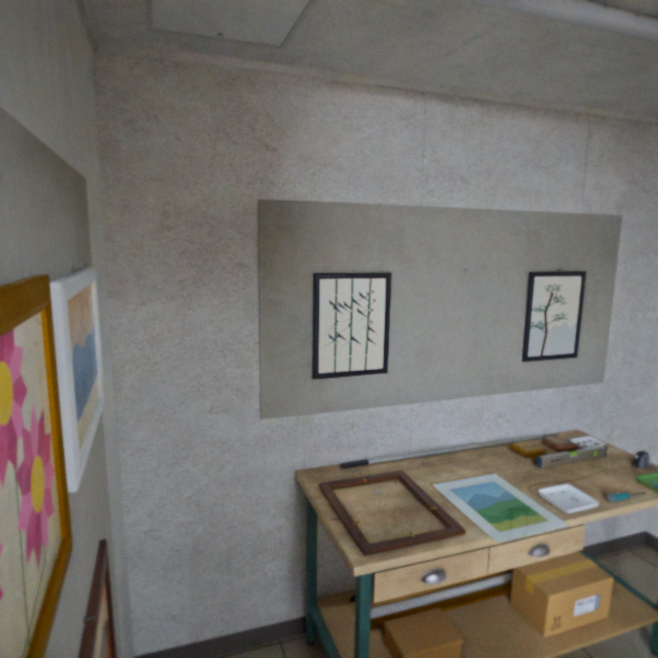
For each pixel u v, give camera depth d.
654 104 2.282
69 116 1.136
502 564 1.791
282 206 1.956
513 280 2.385
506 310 2.402
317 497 1.945
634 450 2.899
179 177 1.822
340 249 2.067
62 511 0.751
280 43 1.651
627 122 2.467
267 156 1.914
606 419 2.776
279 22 1.489
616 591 2.332
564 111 2.331
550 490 2.001
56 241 0.877
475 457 2.327
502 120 2.228
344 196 2.044
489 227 2.289
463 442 2.467
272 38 1.610
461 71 1.904
